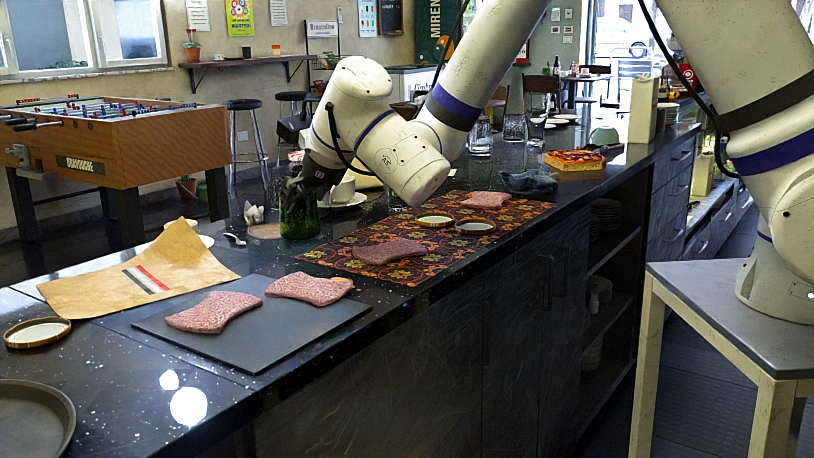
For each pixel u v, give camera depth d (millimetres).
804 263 803
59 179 4661
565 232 1615
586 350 1989
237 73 5813
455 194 1649
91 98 4547
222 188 4050
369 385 1013
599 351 2335
